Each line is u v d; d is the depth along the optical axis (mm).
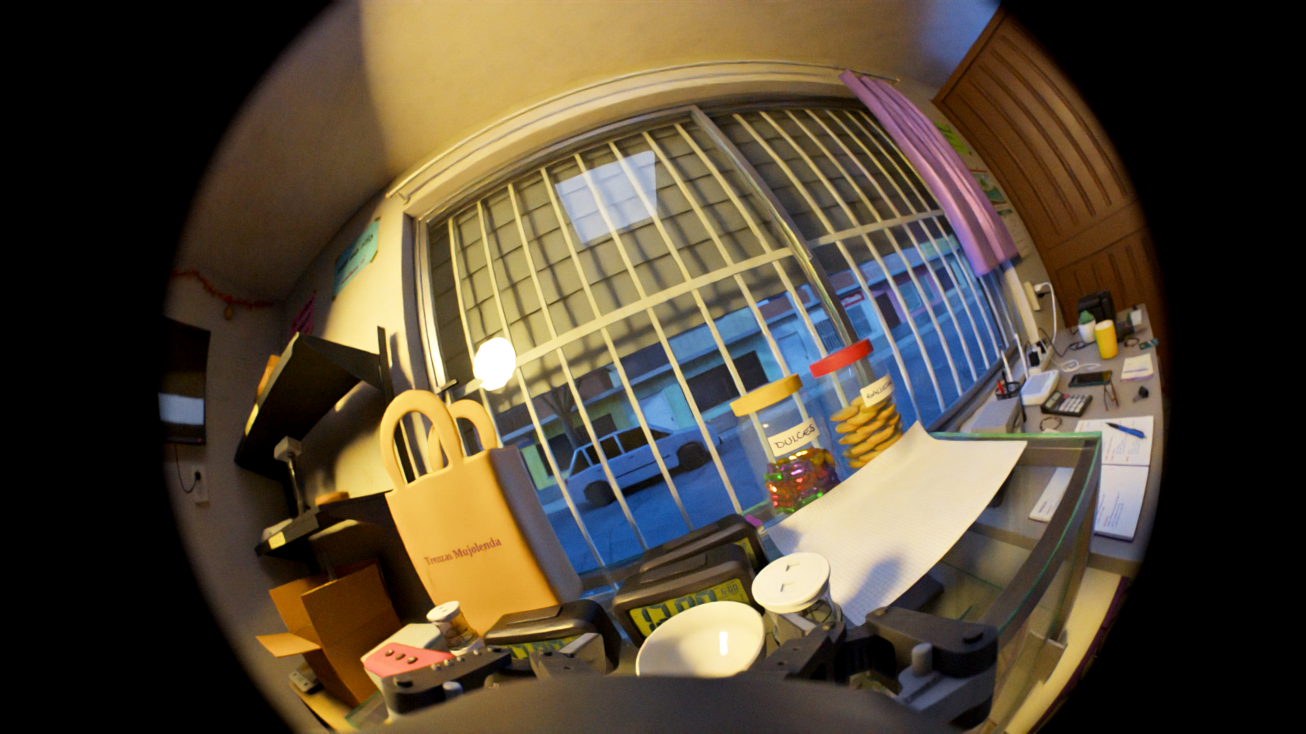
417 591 493
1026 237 599
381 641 302
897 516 245
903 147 616
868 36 514
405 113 445
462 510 320
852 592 185
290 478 517
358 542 504
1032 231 581
